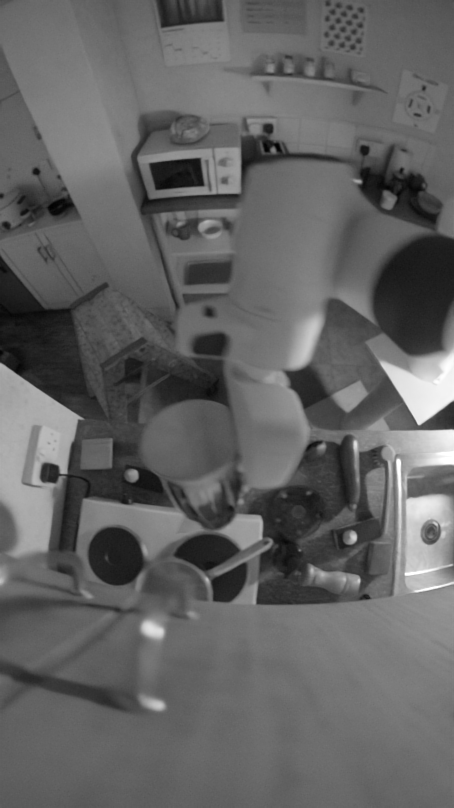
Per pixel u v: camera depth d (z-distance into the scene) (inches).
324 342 74.52
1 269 67.18
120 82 31.32
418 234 6.43
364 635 5.69
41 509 26.47
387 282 6.96
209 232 65.63
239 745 2.22
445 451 27.91
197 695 3.59
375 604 7.99
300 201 6.59
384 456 27.46
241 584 23.11
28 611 5.80
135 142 42.52
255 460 9.63
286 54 28.89
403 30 16.88
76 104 27.99
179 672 4.39
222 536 25.17
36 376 80.50
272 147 42.49
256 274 8.37
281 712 3.00
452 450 27.79
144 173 43.95
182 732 2.50
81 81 24.52
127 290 70.88
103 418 73.11
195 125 38.04
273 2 18.97
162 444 14.06
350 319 76.39
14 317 91.44
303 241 7.20
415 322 6.63
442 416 63.15
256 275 8.39
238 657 5.18
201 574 21.17
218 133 41.62
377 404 46.71
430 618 5.68
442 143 36.19
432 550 28.93
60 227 56.00
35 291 77.34
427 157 40.68
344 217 7.18
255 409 9.91
